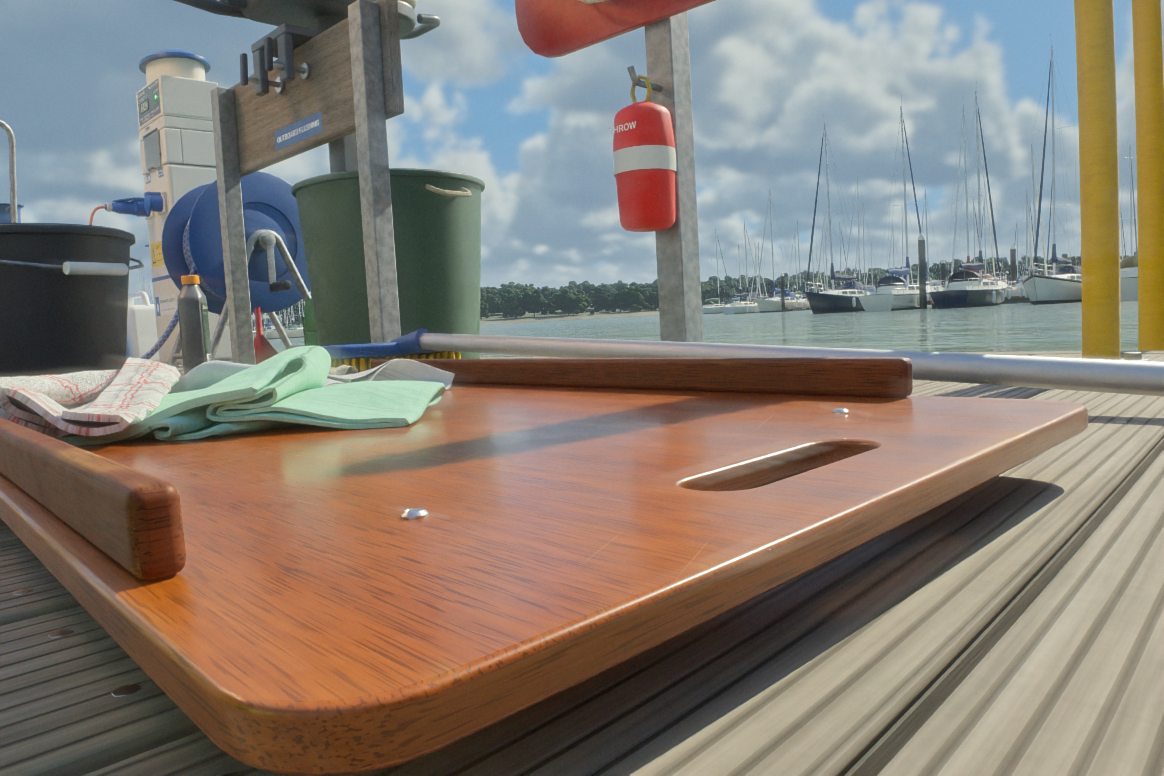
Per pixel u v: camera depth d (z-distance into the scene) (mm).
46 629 245
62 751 169
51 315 956
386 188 1384
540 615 144
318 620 147
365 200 1379
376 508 238
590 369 604
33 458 259
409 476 287
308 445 381
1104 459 407
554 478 269
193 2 1504
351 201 1570
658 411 437
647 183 1390
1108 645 192
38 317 948
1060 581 238
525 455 318
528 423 417
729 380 512
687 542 185
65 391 490
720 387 519
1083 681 175
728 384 513
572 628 140
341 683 120
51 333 959
